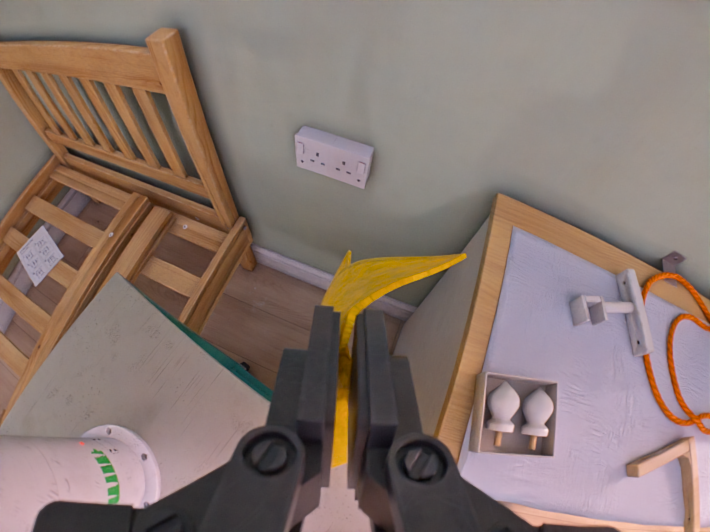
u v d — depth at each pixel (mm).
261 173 807
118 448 286
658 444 361
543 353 417
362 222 831
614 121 364
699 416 369
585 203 504
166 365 362
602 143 401
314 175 739
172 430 331
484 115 455
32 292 1160
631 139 371
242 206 995
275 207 927
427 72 432
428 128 518
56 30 547
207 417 343
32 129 954
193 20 467
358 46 434
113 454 267
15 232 957
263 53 495
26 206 1009
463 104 454
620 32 269
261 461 51
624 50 284
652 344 397
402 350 1010
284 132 651
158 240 976
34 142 987
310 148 616
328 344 75
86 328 369
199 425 338
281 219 974
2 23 544
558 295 456
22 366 767
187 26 481
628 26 258
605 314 413
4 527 105
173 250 1307
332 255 1052
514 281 460
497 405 350
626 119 353
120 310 384
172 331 381
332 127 595
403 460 55
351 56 452
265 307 1239
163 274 945
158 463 313
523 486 336
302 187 796
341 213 832
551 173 488
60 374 339
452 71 416
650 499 321
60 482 175
